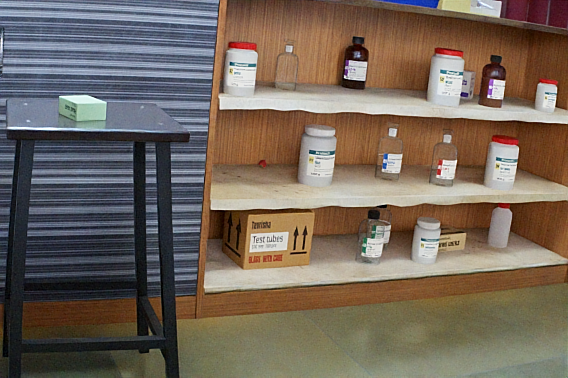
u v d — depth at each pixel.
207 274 2.186
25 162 1.339
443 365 1.957
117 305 1.993
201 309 2.095
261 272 2.249
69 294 1.926
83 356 1.796
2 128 1.747
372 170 2.589
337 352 1.982
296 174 2.412
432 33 2.649
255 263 2.264
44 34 1.732
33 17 1.710
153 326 1.648
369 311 2.276
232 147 2.455
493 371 1.940
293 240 2.304
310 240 2.332
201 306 2.093
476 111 2.307
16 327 1.386
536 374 1.936
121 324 2.001
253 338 2.015
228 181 2.236
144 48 1.843
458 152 2.830
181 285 2.051
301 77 2.489
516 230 2.929
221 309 2.124
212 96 1.949
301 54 2.467
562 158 2.691
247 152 2.481
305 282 2.213
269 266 2.289
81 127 1.349
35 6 1.705
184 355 1.873
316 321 2.167
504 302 2.444
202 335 1.998
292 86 2.370
